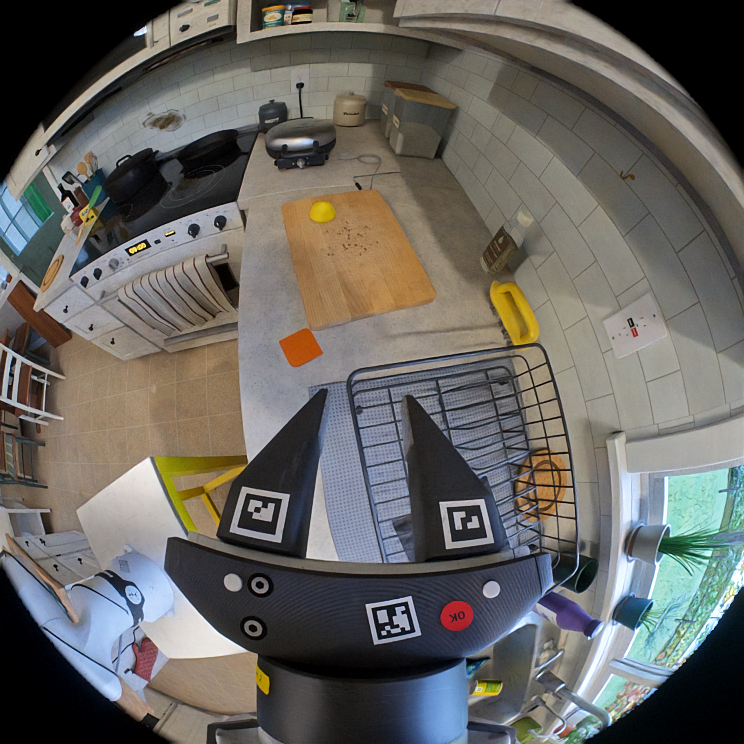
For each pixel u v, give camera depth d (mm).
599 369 362
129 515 307
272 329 440
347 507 376
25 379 545
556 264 415
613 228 255
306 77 489
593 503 369
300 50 347
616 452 299
